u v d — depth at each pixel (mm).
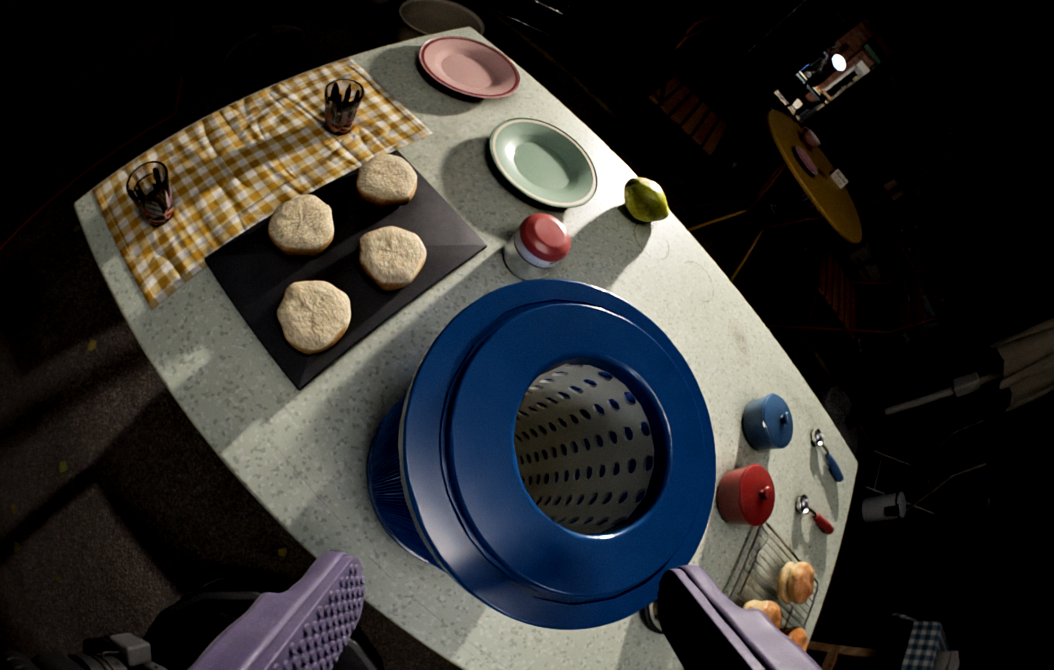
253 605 73
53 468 550
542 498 316
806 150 1458
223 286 324
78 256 718
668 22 3332
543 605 164
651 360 228
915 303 1476
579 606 171
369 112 472
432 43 548
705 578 110
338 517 325
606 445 265
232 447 297
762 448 585
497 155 524
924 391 3253
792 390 704
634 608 182
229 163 363
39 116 501
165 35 786
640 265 605
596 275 557
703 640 89
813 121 2687
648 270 610
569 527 232
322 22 1404
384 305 400
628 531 188
